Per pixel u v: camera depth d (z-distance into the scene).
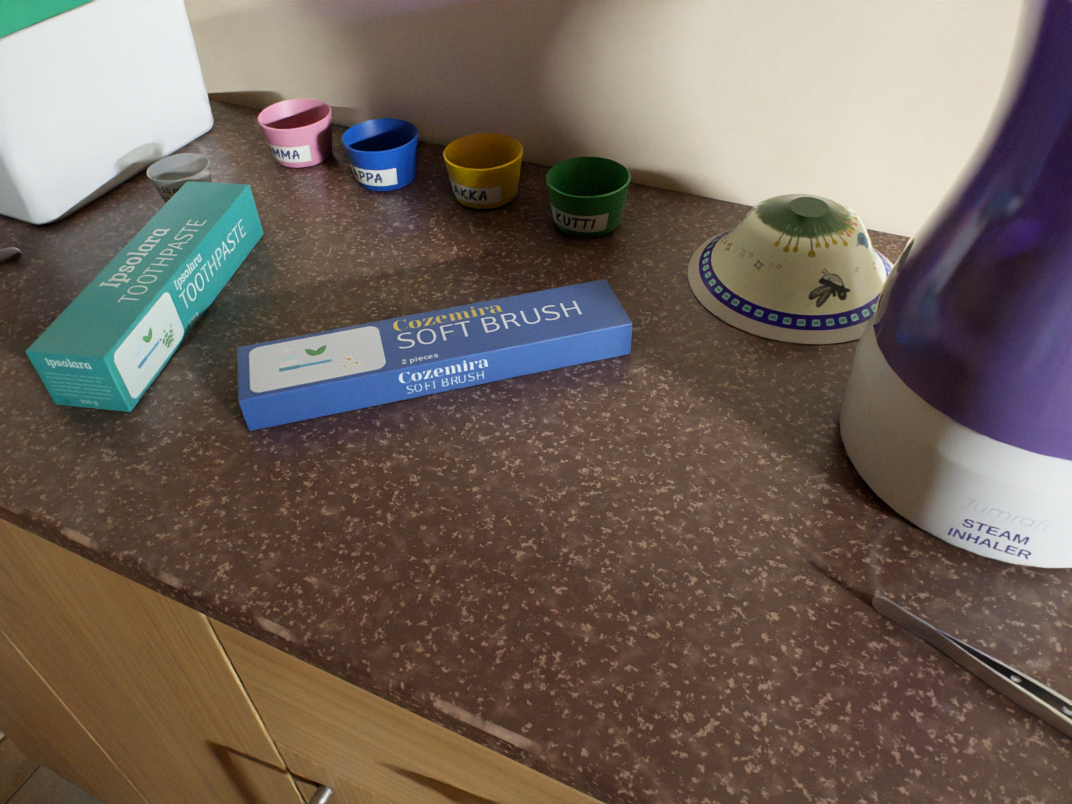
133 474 0.416
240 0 0.674
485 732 0.317
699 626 0.342
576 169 0.576
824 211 0.480
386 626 0.347
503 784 0.386
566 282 0.524
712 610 0.348
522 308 0.469
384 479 0.408
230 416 0.444
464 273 0.535
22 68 0.539
